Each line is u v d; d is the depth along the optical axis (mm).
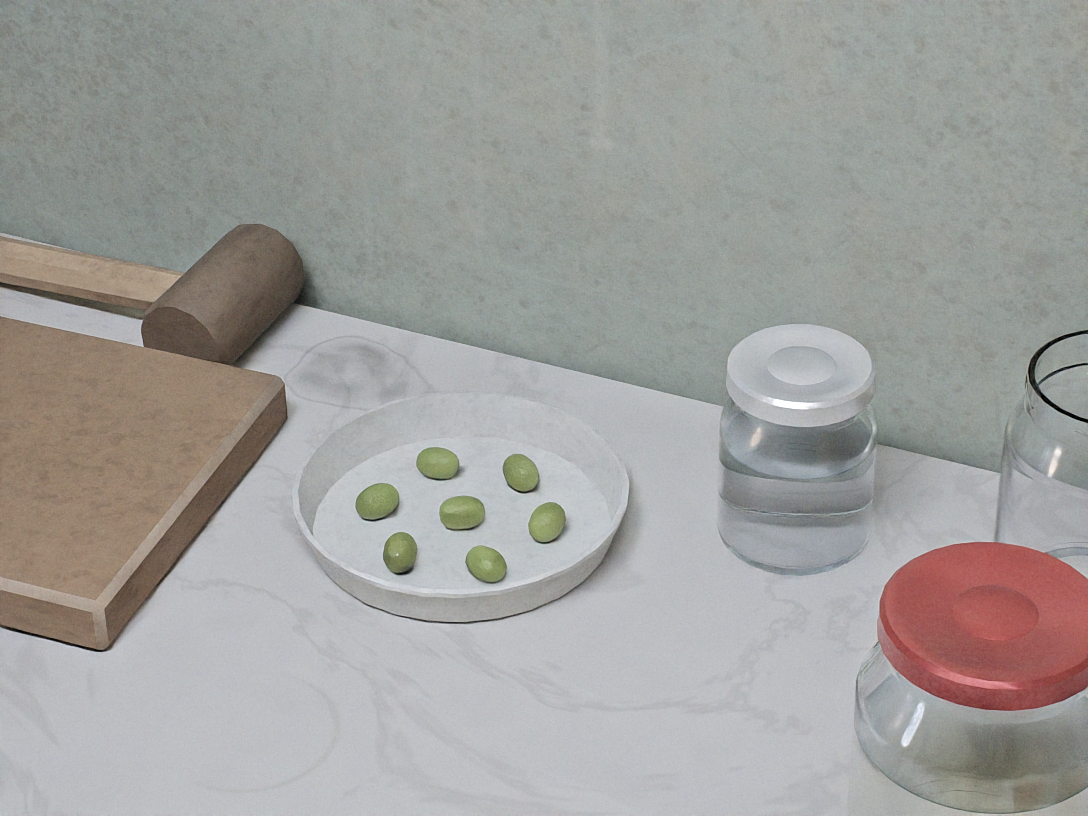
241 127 1478
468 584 1312
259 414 1388
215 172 1503
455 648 1279
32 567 1284
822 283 1376
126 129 1513
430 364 1469
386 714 1243
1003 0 1250
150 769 1215
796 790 1199
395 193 1459
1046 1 1242
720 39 1324
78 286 1497
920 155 1313
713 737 1227
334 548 1336
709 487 1377
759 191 1362
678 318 1426
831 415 1266
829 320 1387
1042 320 1335
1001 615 1018
